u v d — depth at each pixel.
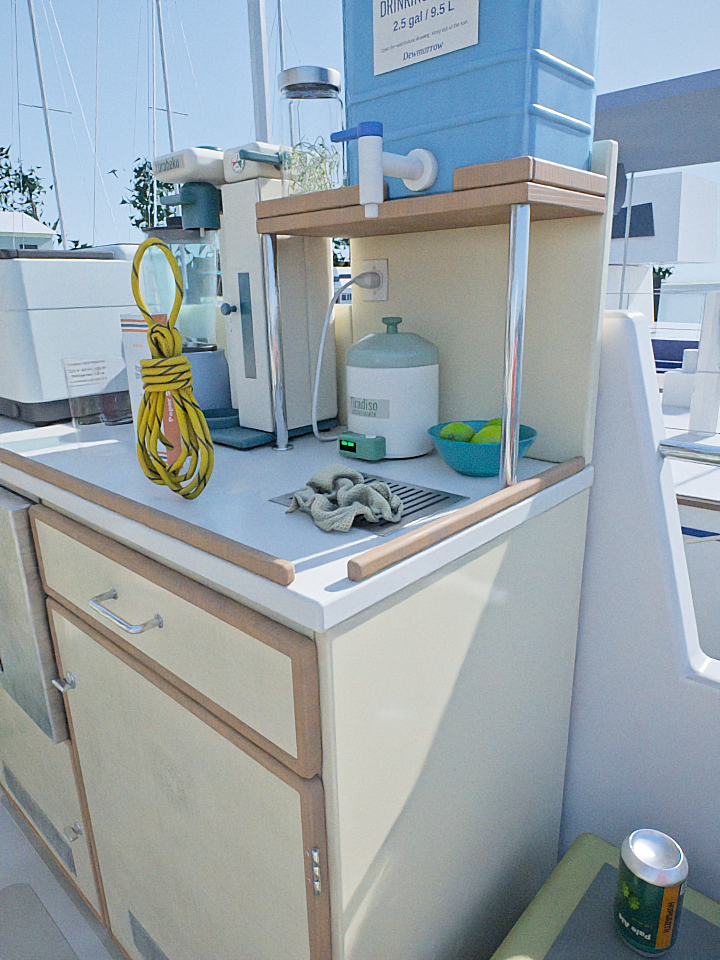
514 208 0.603
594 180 0.680
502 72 0.589
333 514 0.613
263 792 0.588
